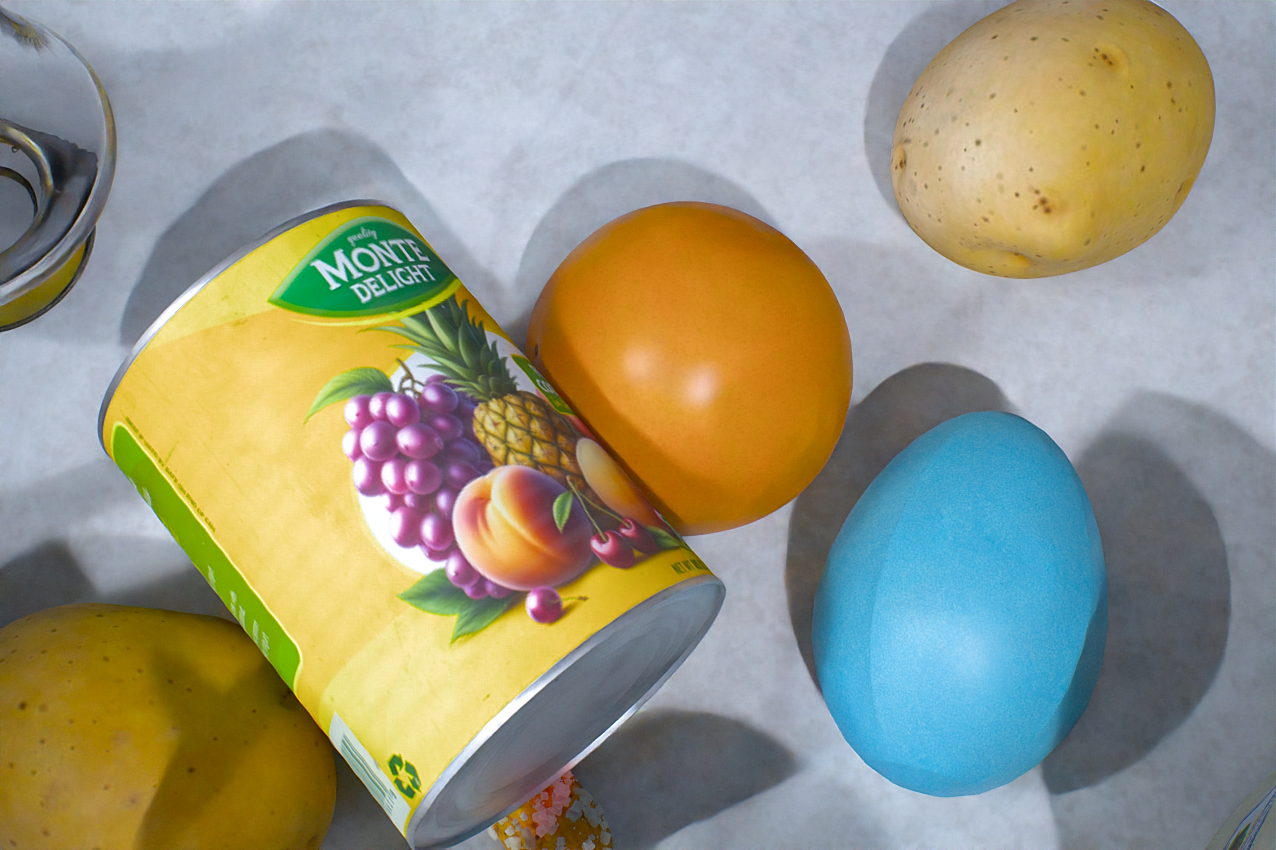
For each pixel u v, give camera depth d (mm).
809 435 484
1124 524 528
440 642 422
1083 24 516
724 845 498
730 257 481
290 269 448
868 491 488
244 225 561
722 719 509
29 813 443
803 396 480
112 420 458
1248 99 575
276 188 565
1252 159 568
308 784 462
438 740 421
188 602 521
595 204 563
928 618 459
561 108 574
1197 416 539
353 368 440
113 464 535
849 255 557
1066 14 519
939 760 464
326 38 583
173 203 563
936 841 498
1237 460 534
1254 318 550
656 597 429
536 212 562
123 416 454
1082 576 470
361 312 447
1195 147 525
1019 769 471
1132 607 520
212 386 442
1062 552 468
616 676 453
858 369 544
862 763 505
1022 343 547
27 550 526
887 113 573
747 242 486
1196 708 510
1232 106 574
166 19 585
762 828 499
